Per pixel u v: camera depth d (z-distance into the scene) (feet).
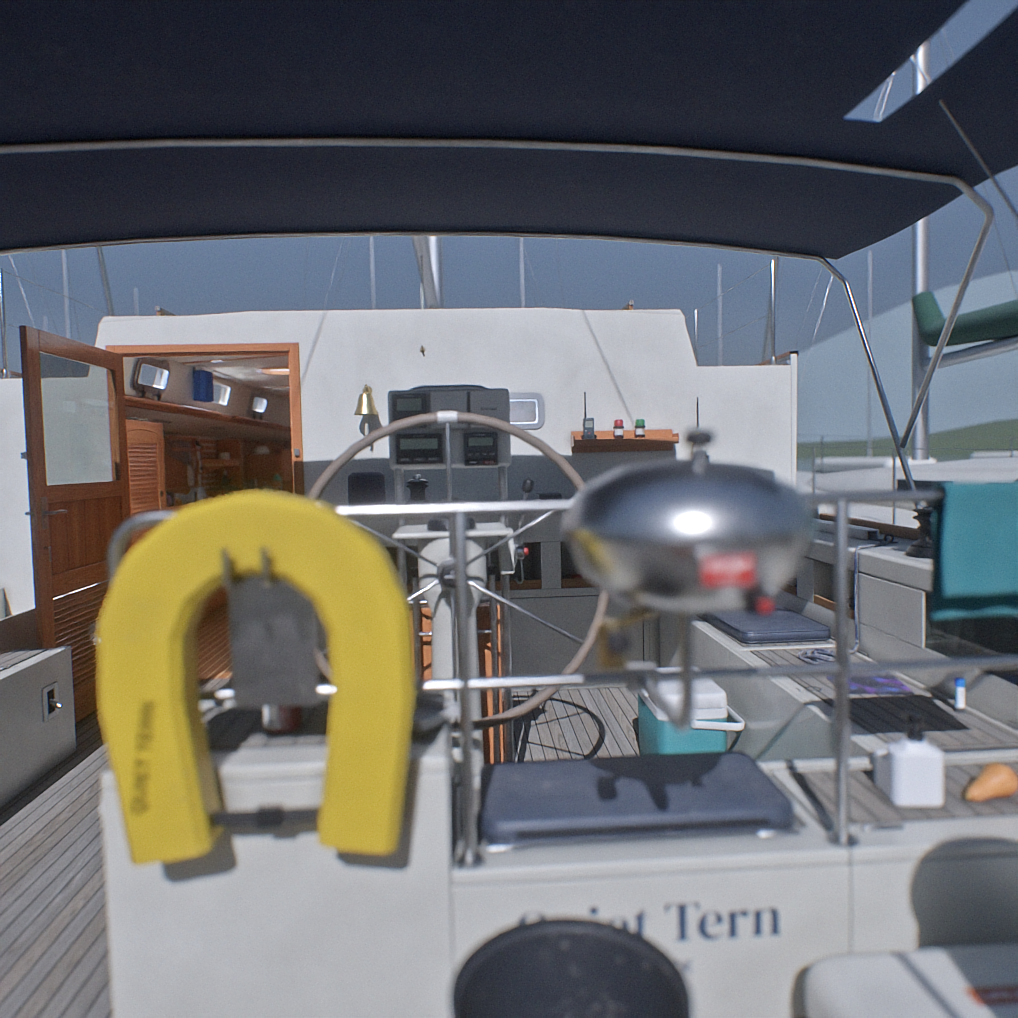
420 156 7.669
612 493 3.283
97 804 8.858
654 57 5.701
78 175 7.765
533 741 10.489
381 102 6.457
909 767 5.136
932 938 4.695
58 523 11.287
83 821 8.441
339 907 4.457
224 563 3.874
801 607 10.799
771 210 8.877
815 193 8.295
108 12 5.064
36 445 10.704
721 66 5.801
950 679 7.492
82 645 11.921
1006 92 5.899
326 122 6.880
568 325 14.021
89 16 5.096
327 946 4.464
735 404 14.285
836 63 5.686
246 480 28.773
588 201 8.885
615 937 3.886
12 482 13.550
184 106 6.439
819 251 10.362
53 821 8.458
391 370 13.863
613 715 11.458
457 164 7.861
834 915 4.648
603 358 14.090
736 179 8.093
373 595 4.030
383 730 4.066
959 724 6.679
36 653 10.071
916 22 5.160
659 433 14.183
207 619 19.319
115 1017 4.408
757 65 5.768
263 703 4.427
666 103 6.446
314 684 4.440
